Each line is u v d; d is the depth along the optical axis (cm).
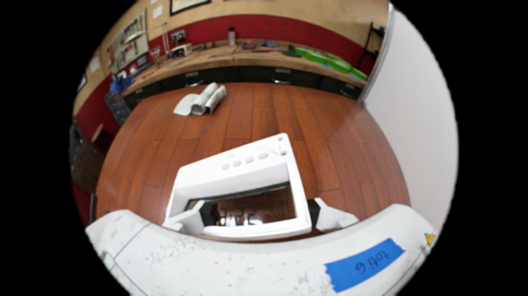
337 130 34.7
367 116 44.5
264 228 6.2
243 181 10.0
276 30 69.9
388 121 35.0
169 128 30.2
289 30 69.3
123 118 79.0
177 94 42.1
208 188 10.8
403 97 22.9
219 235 6.6
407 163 24.3
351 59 83.8
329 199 22.1
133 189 17.9
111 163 19.5
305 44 80.0
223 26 62.3
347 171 26.2
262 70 53.4
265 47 67.8
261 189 10.8
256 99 40.1
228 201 20.9
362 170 26.6
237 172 9.7
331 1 32.8
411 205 17.7
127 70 55.8
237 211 20.1
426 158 13.6
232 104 37.6
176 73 42.8
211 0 35.8
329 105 43.2
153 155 24.4
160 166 23.1
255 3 46.0
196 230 6.5
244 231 6.4
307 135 32.0
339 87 59.9
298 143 30.1
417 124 17.9
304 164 26.7
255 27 67.0
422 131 15.5
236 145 28.3
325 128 34.5
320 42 75.8
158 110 35.6
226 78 55.3
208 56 48.5
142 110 36.3
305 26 64.1
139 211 15.5
